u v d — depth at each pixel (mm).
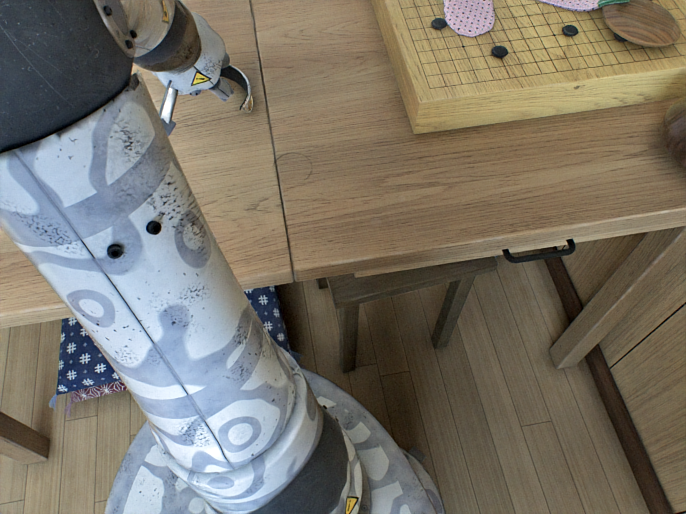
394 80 878
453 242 731
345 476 430
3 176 213
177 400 303
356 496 500
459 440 1348
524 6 870
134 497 593
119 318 265
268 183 777
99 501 1278
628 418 1305
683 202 764
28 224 229
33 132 206
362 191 771
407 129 828
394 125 832
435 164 795
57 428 1358
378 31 935
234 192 770
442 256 749
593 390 1410
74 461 1321
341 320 1188
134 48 236
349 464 490
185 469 350
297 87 870
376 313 1512
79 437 1348
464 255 834
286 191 771
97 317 266
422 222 746
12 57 188
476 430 1360
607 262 1304
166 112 660
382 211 755
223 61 727
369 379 1422
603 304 1167
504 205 761
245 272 708
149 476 603
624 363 1299
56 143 211
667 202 764
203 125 830
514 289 1550
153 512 585
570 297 1476
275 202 762
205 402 307
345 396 656
